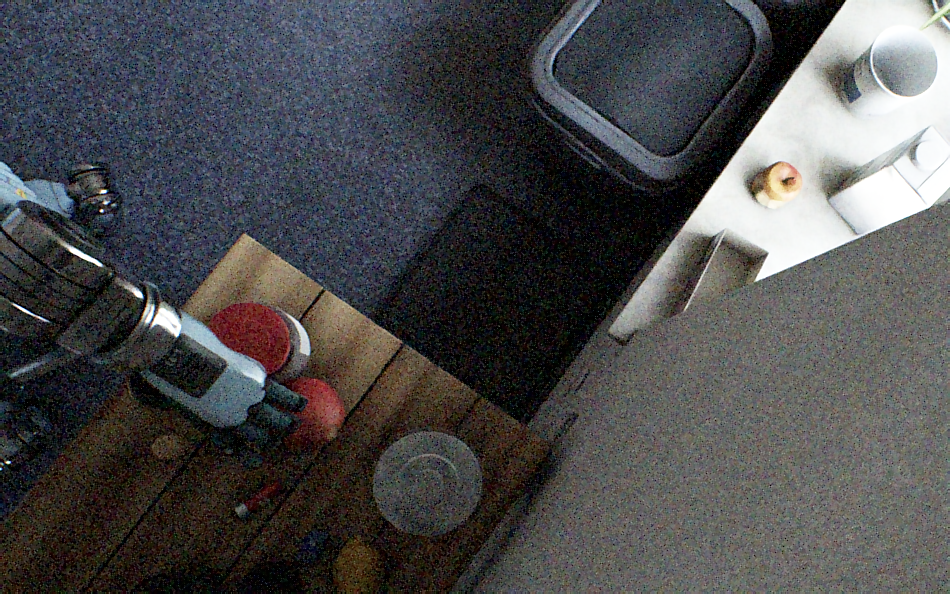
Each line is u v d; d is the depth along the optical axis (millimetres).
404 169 1805
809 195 1337
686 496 548
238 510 972
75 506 947
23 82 1644
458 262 1820
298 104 1759
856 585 309
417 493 877
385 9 1804
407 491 875
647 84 1405
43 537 939
